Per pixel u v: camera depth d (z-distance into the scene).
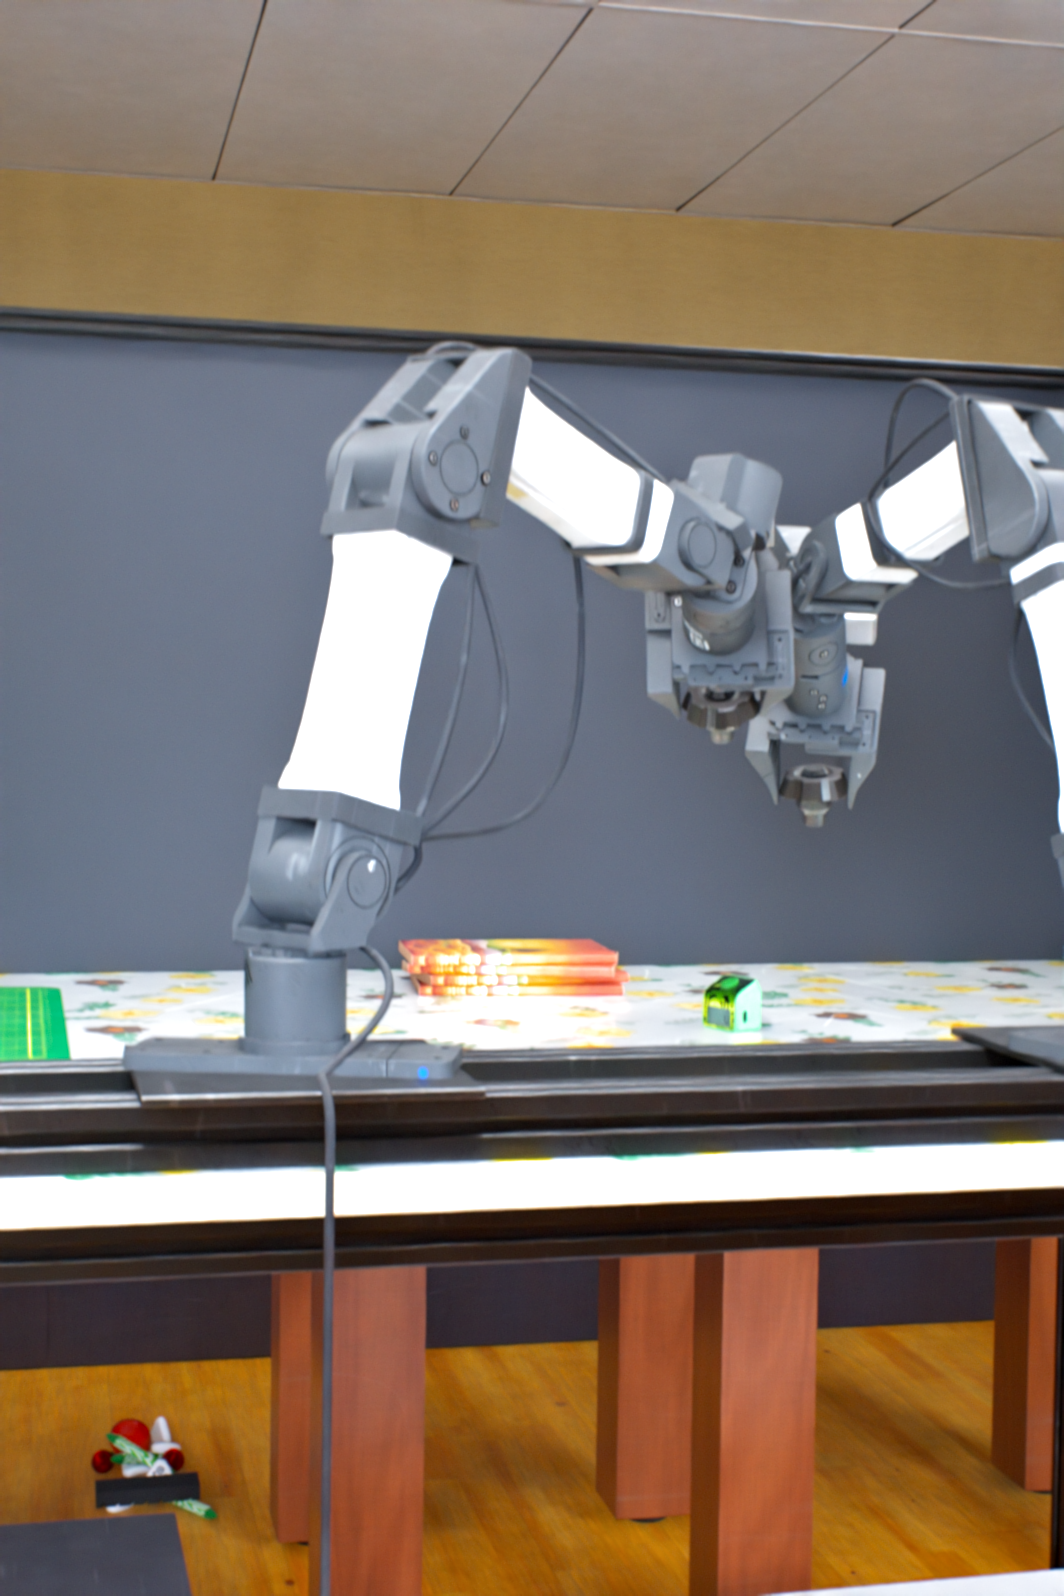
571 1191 1.242
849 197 5.363
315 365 2.160
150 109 4.672
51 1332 3.770
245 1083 1.228
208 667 2.146
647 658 1.685
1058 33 4.082
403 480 1.302
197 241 5.294
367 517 1.314
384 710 1.308
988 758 2.350
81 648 2.116
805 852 2.303
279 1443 2.935
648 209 5.542
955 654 2.336
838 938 2.316
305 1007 1.265
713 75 4.368
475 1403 3.618
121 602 2.123
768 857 2.294
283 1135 1.220
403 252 5.407
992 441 1.503
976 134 4.775
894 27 4.068
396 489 1.305
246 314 5.327
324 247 5.363
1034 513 1.464
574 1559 2.949
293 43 4.204
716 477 1.563
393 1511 2.486
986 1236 1.316
